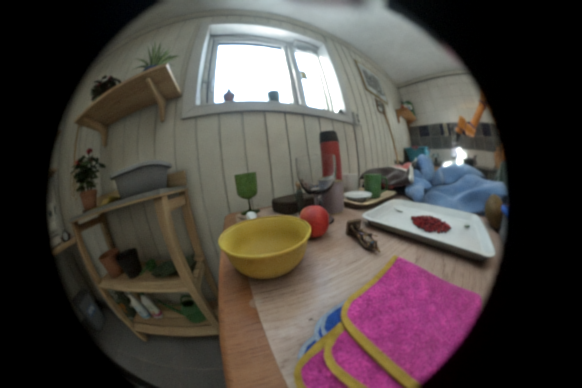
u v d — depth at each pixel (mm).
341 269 147
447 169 241
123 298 322
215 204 602
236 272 168
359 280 120
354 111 822
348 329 51
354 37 550
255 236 221
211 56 512
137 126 372
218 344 435
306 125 700
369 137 922
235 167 610
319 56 738
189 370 214
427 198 268
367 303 65
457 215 129
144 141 411
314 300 110
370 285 79
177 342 364
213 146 556
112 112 215
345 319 59
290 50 658
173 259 326
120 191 256
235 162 606
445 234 115
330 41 646
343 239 219
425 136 1073
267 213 450
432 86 557
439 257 87
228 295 125
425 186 290
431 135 964
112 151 323
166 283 351
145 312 356
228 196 619
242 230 209
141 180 289
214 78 568
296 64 702
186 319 458
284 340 71
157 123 422
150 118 397
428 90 664
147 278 347
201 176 559
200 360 301
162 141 455
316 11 326
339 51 696
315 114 693
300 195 353
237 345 65
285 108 627
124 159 374
